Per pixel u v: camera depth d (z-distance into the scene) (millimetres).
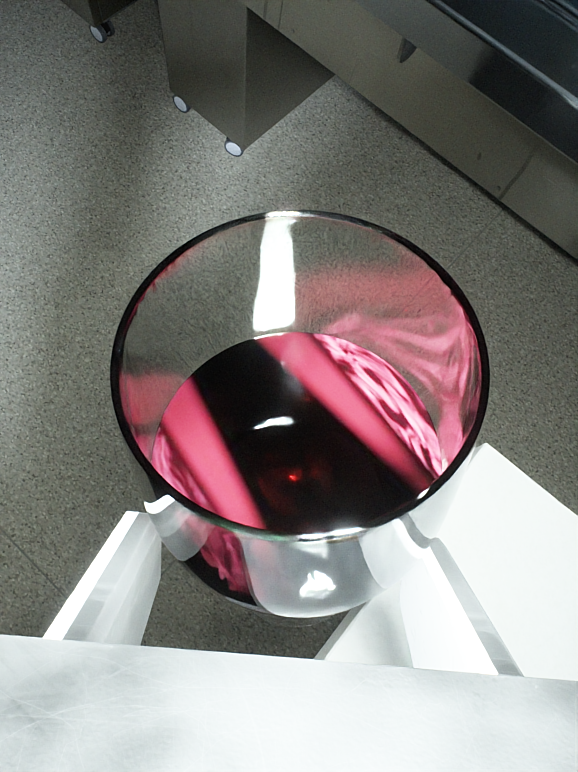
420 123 848
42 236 1261
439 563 126
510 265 1336
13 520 1073
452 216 1365
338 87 1459
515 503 425
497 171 812
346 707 69
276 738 64
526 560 412
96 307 1219
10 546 1059
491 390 1234
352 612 410
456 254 1333
